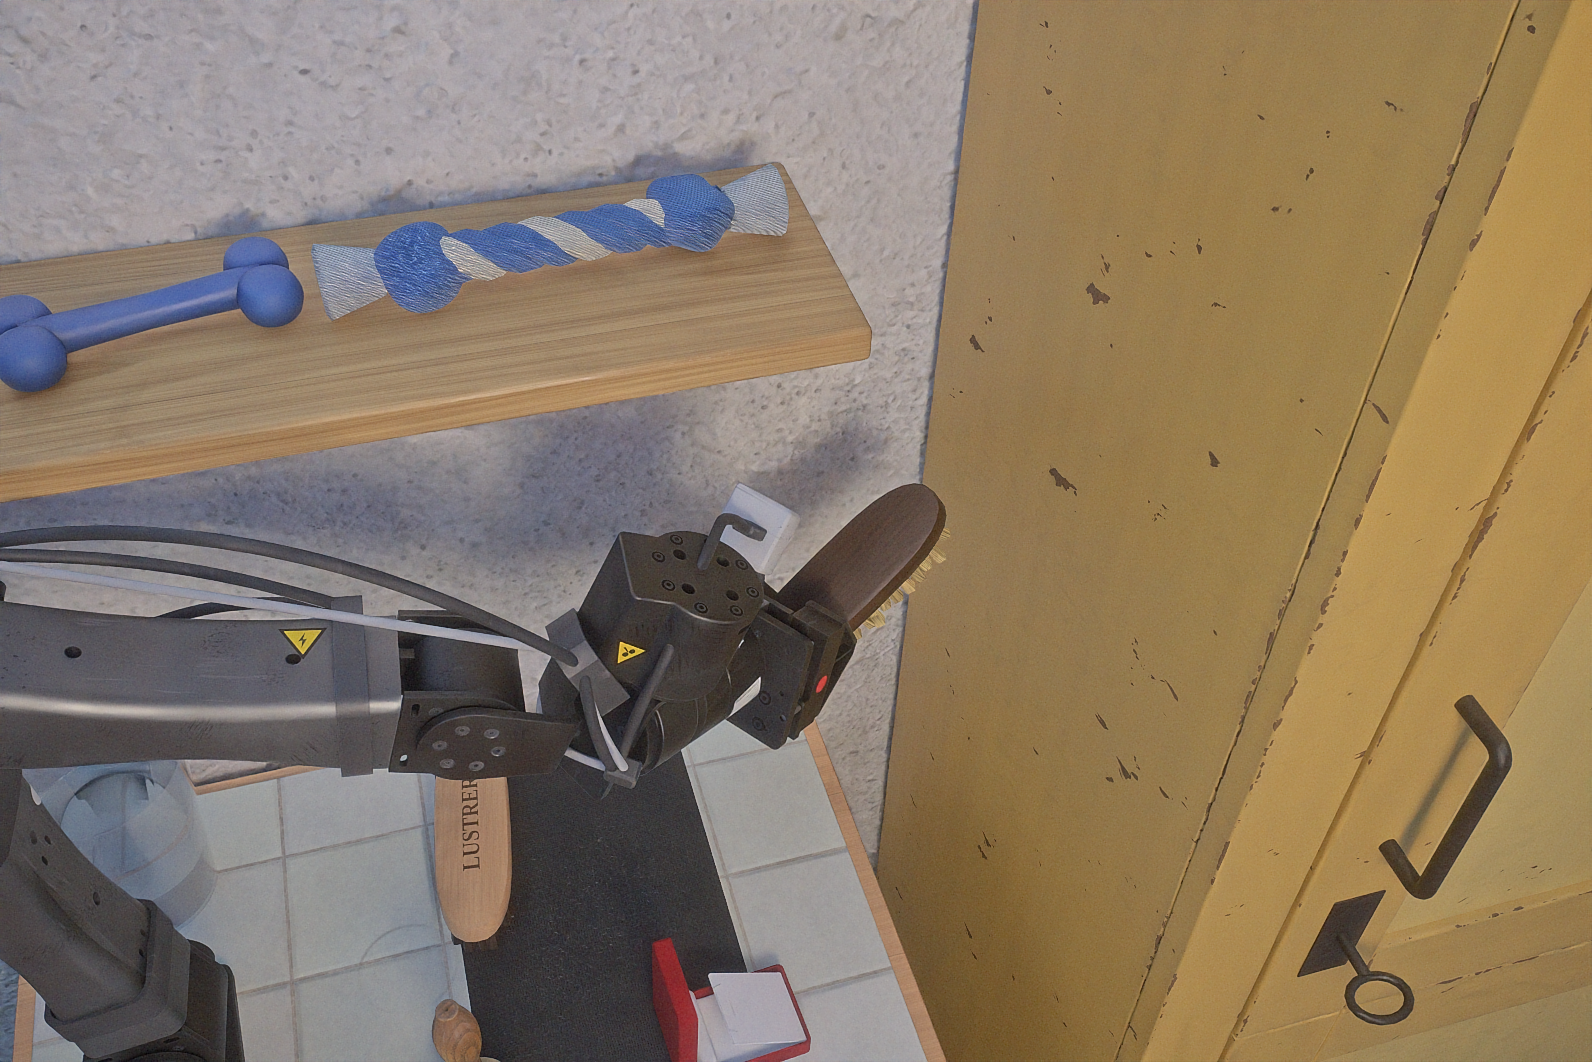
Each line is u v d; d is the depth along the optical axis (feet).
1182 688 2.540
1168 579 2.515
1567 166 1.618
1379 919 2.852
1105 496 2.693
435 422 2.489
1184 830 2.635
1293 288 2.009
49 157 2.594
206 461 2.414
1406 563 2.057
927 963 4.506
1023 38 2.674
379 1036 3.246
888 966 3.388
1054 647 3.061
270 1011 3.281
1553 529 2.090
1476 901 2.991
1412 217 1.752
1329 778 2.423
